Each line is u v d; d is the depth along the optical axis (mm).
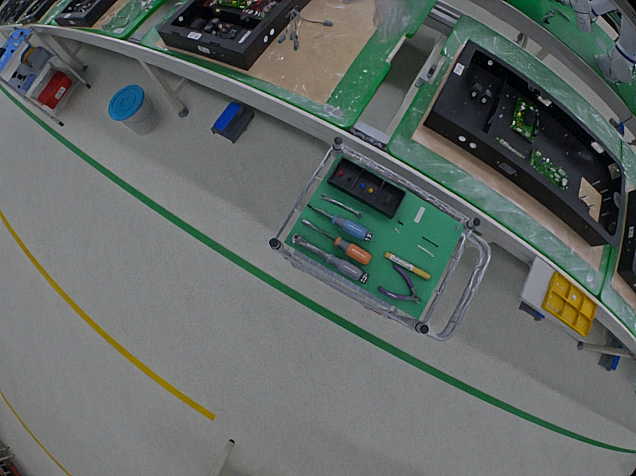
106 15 1076
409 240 794
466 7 2032
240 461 1501
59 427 1482
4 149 1838
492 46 1030
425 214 805
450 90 870
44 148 1819
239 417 1548
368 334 1626
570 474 1397
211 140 1802
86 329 1613
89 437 1486
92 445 1476
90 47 1981
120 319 1628
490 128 956
